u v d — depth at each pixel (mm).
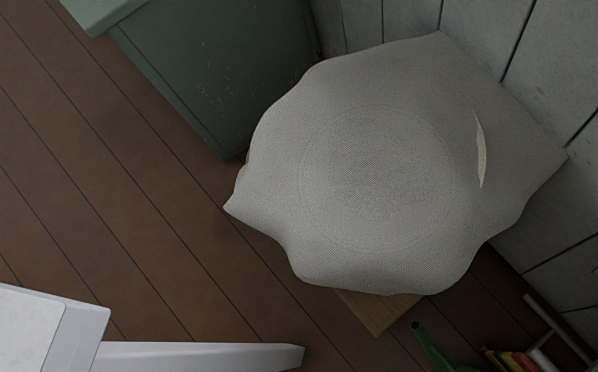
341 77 543
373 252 495
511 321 955
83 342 244
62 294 991
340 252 496
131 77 1120
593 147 484
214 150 987
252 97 937
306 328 961
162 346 395
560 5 390
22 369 218
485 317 958
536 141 563
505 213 515
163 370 365
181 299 982
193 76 782
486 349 927
